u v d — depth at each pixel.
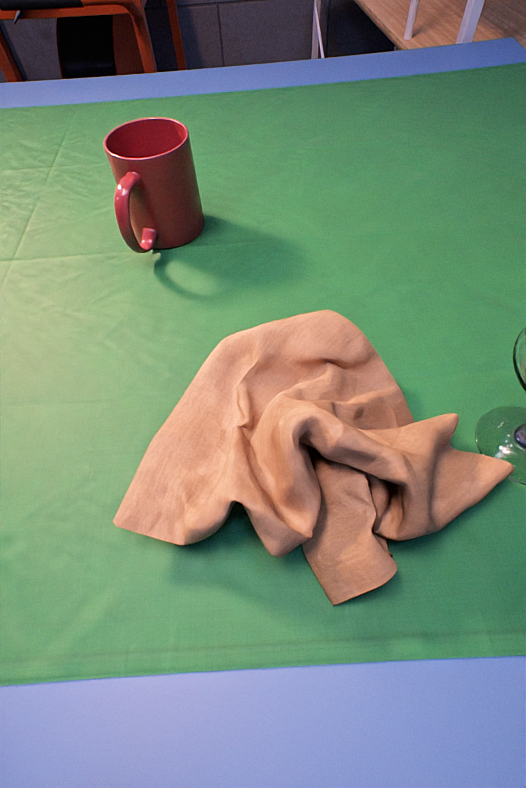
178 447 0.301
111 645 0.256
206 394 0.337
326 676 0.242
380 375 0.335
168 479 0.285
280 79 0.703
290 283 0.425
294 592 0.267
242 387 0.325
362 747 0.224
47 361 0.385
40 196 0.542
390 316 0.393
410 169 0.530
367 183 0.518
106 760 0.228
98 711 0.239
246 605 0.264
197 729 0.232
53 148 0.611
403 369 0.359
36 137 0.632
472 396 0.340
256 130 0.609
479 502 0.292
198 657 0.250
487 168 0.521
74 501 0.309
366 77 0.688
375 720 0.230
